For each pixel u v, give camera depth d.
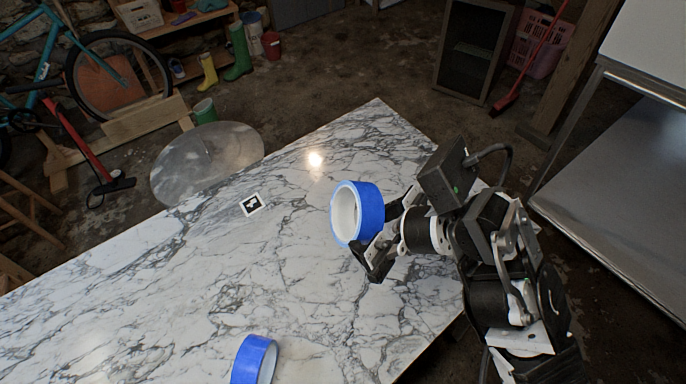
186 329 0.650
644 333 1.337
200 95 2.560
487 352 0.374
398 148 0.973
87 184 1.973
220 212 0.837
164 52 2.708
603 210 1.454
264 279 0.714
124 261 0.753
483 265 0.362
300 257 0.746
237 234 0.792
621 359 1.278
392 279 0.705
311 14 3.353
